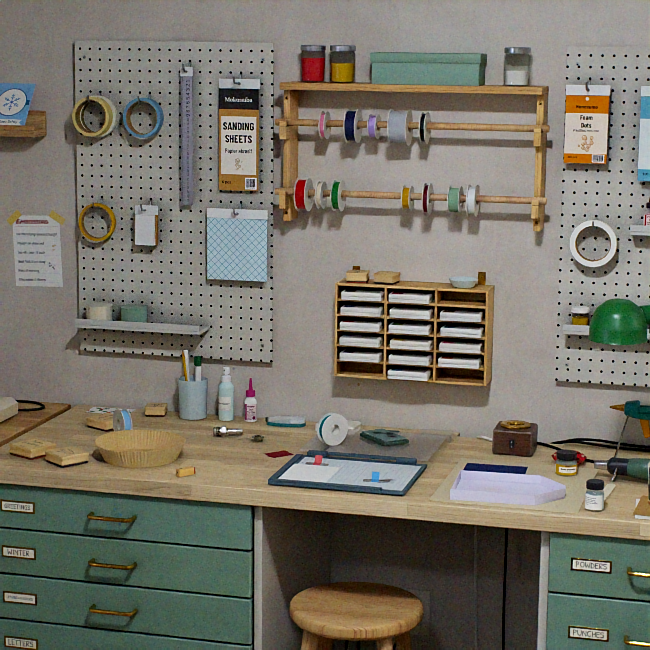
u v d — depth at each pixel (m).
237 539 3.397
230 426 3.877
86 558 3.497
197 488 3.388
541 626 3.274
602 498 3.218
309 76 3.723
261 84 3.815
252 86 3.806
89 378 4.088
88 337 4.043
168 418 3.950
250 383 3.914
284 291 3.913
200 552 3.424
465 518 3.246
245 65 3.817
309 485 3.359
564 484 3.403
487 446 3.714
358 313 3.769
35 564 3.533
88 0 3.917
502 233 3.750
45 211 4.041
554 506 3.245
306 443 3.654
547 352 3.770
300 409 3.954
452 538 3.909
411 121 3.698
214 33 3.849
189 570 3.438
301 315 3.912
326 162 3.831
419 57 3.628
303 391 3.944
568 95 3.595
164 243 3.947
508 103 3.696
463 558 3.910
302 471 3.456
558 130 3.676
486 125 3.625
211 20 3.845
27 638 3.568
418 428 3.884
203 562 3.426
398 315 3.748
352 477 3.414
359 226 3.837
